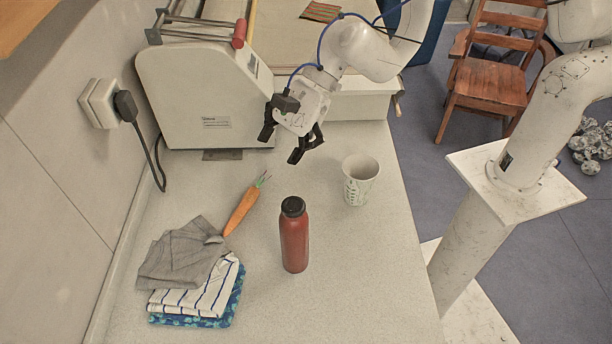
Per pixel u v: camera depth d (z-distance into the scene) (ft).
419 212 5.840
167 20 2.494
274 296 2.259
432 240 5.453
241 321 2.159
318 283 2.313
